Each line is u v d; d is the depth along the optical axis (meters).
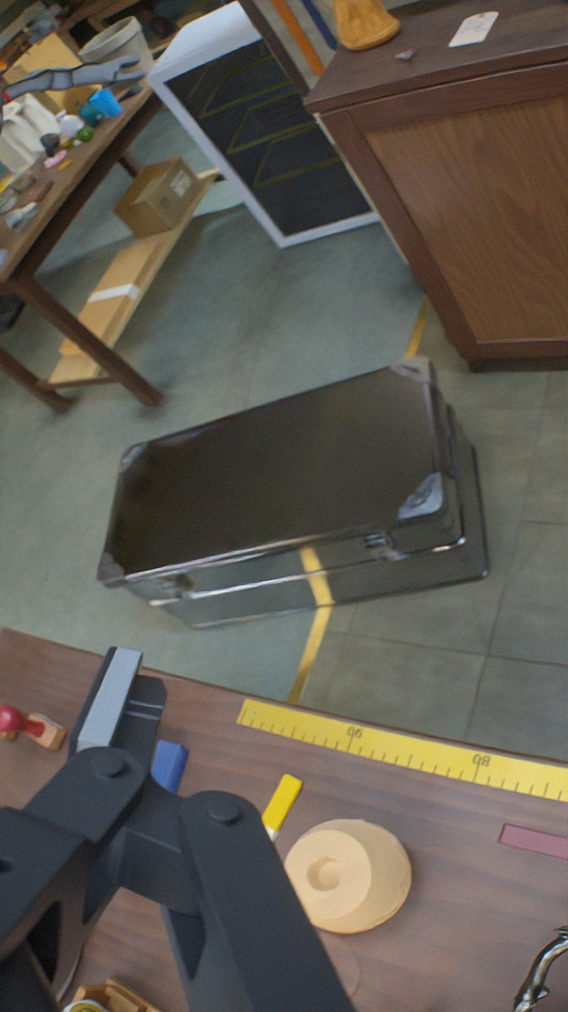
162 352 2.603
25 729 0.634
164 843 0.098
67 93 2.371
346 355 2.112
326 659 1.630
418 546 1.417
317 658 1.643
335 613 1.682
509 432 1.698
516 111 1.058
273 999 0.070
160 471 1.696
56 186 2.015
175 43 2.034
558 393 1.683
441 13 1.145
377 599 1.645
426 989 0.399
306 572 1.539
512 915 0.401
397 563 1.471
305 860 0.419
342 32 1.167
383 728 0.513
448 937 0.412
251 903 0.085
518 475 1.627
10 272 1.859
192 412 2.328
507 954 0.389
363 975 0.422
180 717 0.604
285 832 0.505
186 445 1.698
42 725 0.650
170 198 2.627
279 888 0.088
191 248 2.927
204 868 0.089
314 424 1.527
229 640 1.790
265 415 1.616
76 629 2.081
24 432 2.814
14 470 2.704
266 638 1.740
